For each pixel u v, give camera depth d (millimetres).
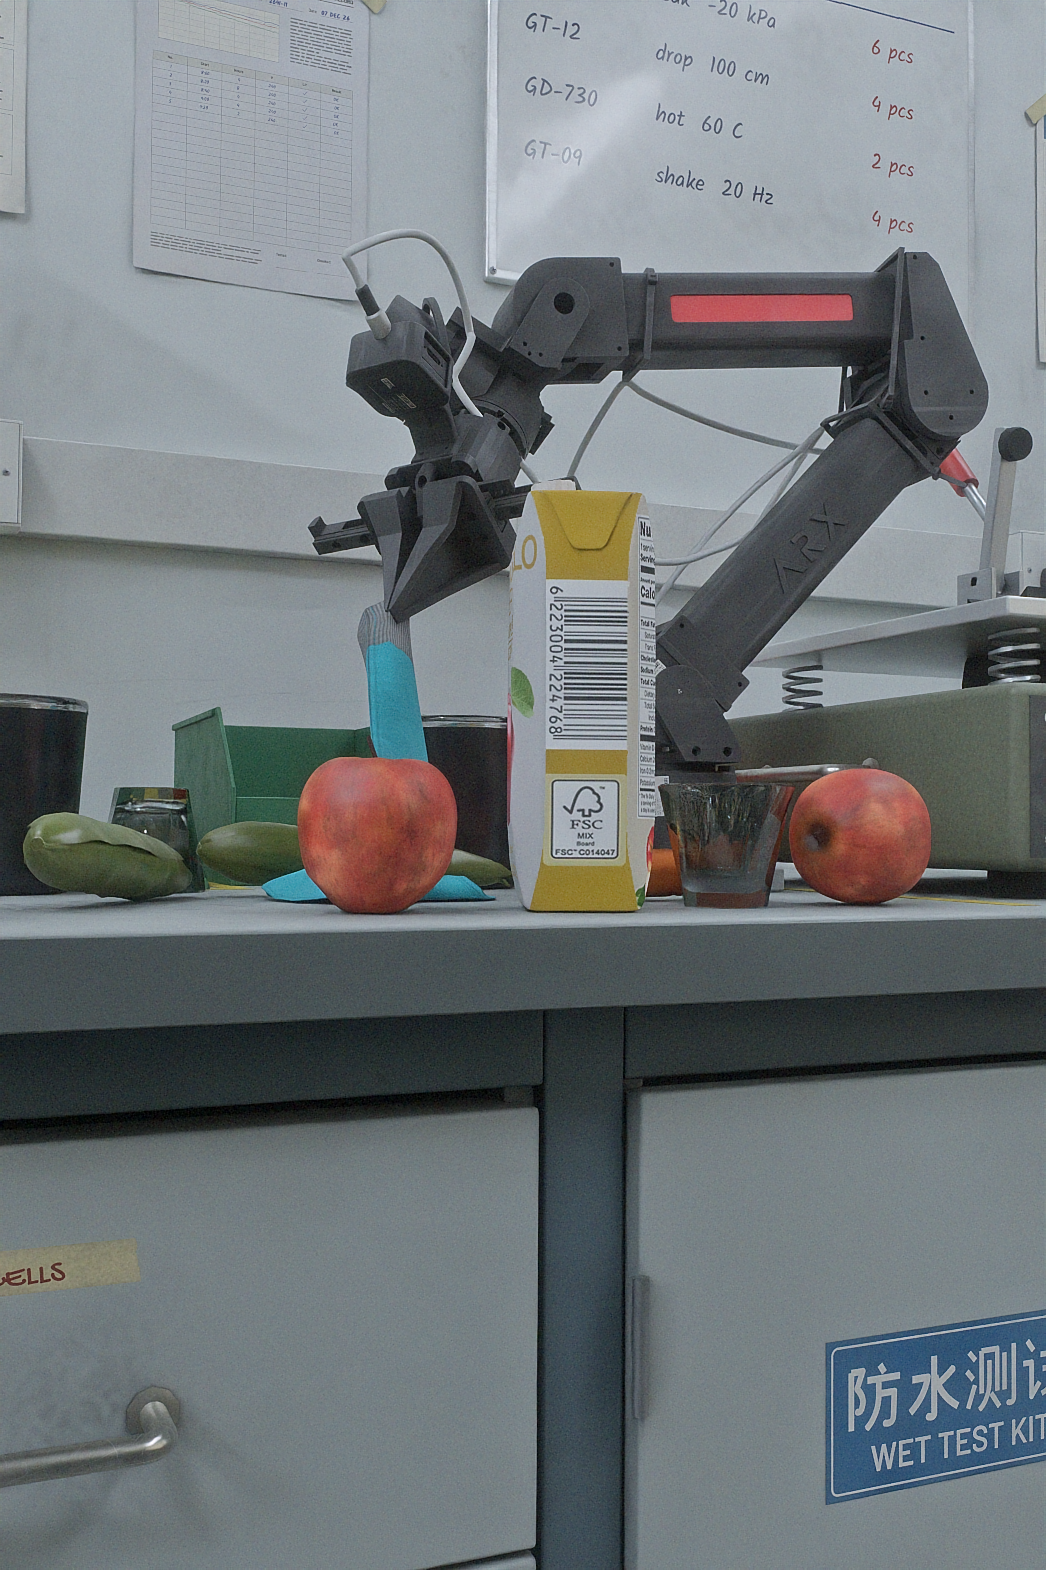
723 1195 678
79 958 531
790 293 927
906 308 935
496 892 886
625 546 668
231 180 1322
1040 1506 744
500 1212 641
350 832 628
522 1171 646
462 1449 631
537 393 902
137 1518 578
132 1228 581
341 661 1351
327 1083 619
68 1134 584
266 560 1327
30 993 524
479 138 1419
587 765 663
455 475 834
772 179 1534
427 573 811
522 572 675
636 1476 660
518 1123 646
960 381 936
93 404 1271
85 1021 531
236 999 552
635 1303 653
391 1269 621
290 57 1346
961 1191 730
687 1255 670
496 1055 649
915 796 748
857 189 1575
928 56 1617
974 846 846
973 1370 730
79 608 1262
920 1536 715
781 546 921
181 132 1306
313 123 1352
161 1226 585
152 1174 584
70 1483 569
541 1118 660
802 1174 695
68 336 1265
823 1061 715
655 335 905
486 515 813
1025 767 820
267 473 1304
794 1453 689
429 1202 629
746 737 1074
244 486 1295
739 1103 682
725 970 635
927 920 677
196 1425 588
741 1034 698
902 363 931
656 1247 664
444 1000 585
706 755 889
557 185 1437
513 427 873
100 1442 540
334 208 1359
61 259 1264
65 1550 568
